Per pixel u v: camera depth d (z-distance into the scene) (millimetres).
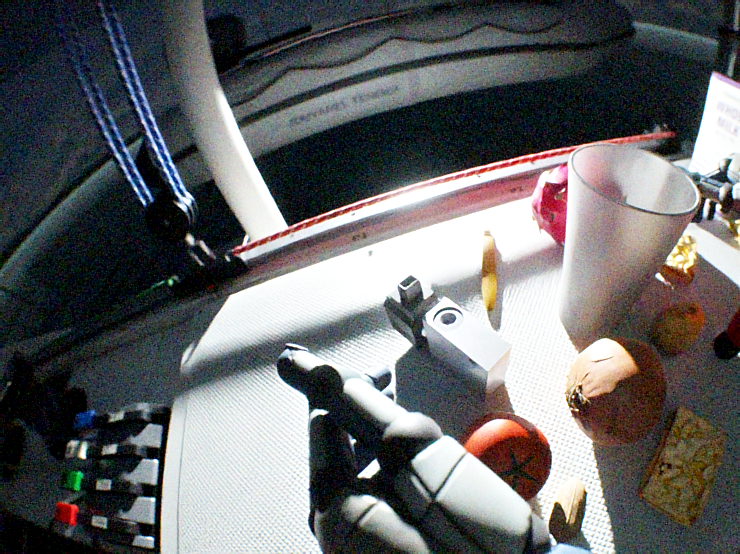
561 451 180
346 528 65
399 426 82
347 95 1014
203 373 304
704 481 112
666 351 189
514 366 236
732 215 266
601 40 965
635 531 122
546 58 1006
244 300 375
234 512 193
